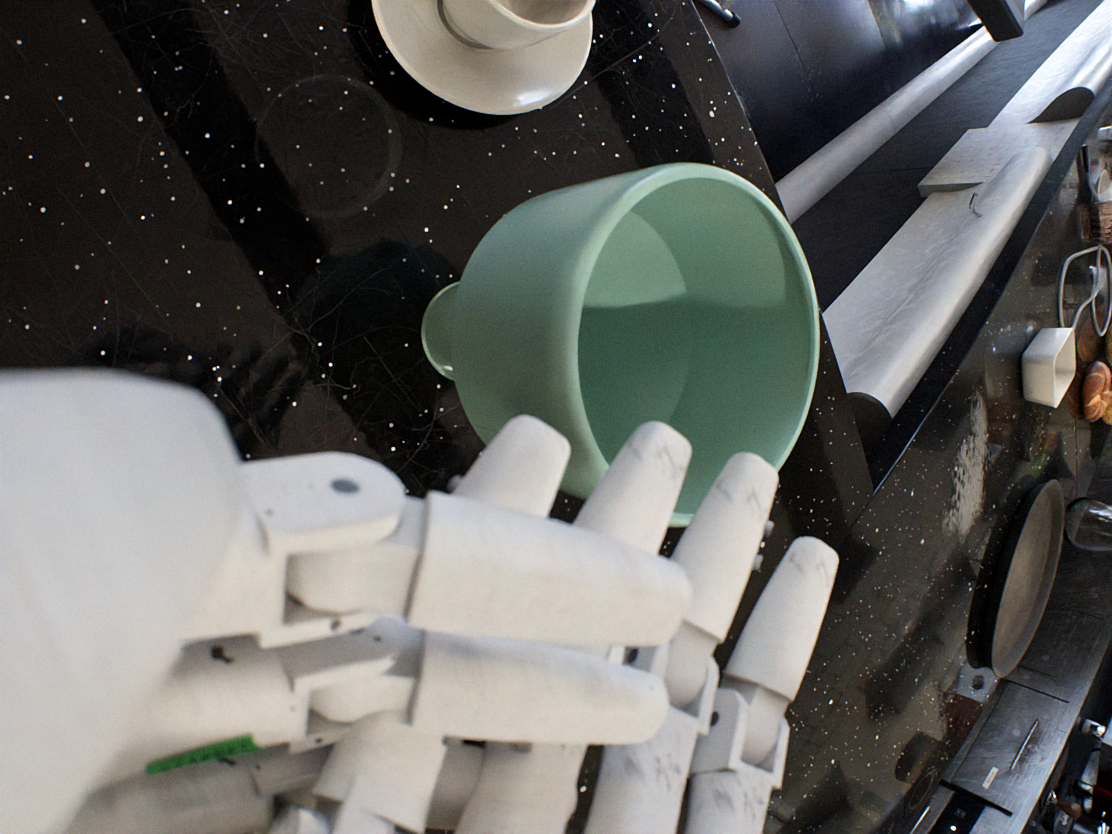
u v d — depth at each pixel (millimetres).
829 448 482
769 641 113
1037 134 1040
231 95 237
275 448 271
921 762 736
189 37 221
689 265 247
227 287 251
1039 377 688
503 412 189
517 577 66
